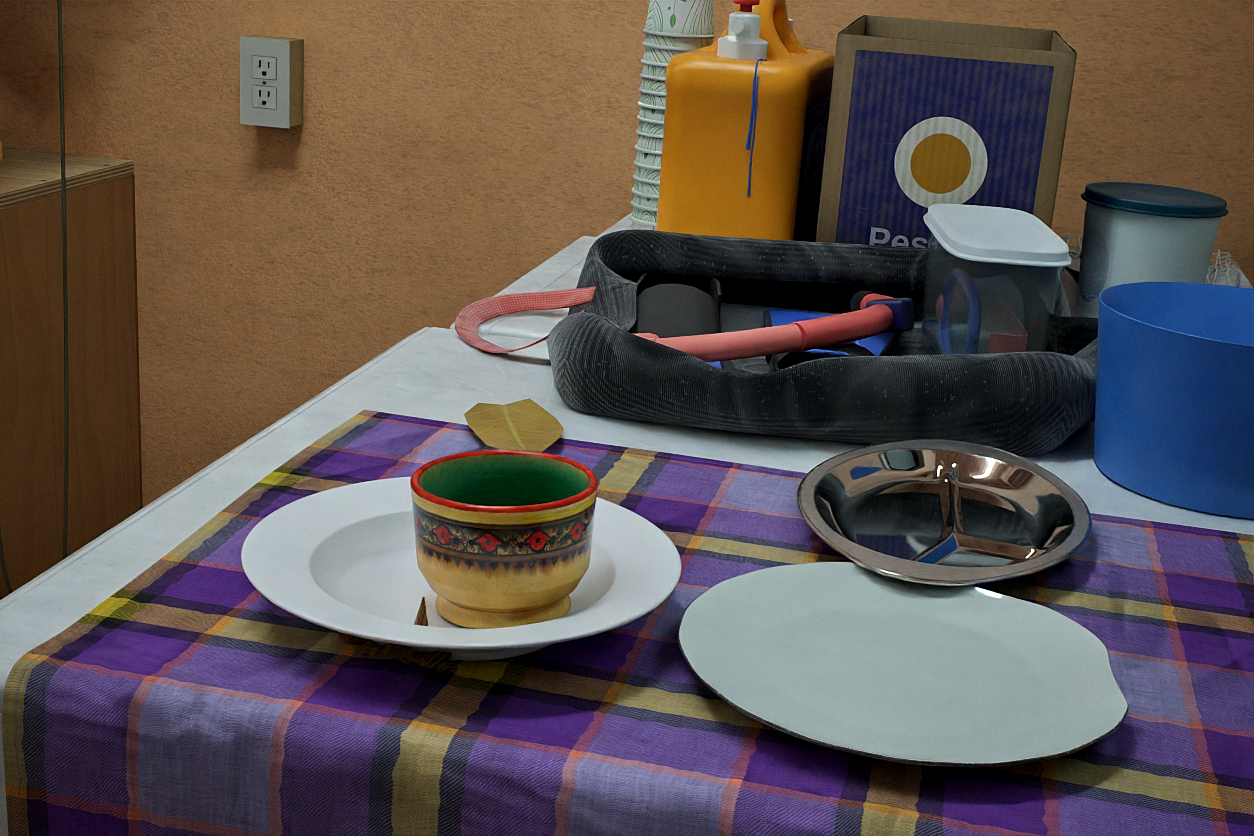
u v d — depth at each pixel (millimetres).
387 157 2187
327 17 2151
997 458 1063
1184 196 1526
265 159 2230
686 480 1028
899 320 1299
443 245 2204
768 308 1508
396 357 1260
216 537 885
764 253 1465
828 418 1099
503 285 2200
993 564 917
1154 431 1039
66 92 2271
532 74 2108
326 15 2151
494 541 745
